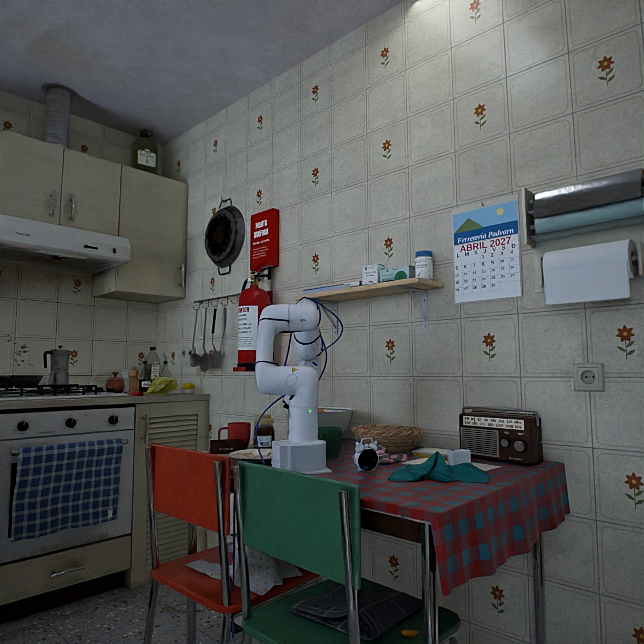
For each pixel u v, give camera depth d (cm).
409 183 192.2
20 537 196.5
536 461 142.2
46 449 205.9
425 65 191.0
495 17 172.2
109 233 265.8
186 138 310.2
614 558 135.8
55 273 275.4
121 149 308.5
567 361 148.2
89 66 242.6
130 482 237.4
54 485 206.6
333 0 200.2
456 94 180.7
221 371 266.8
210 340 276.0
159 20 211.0
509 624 153.9
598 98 147.3
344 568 92.5
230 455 150.9
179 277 294.5
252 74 250.8
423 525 102.1
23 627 197.9
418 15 194.9
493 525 109.3
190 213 300.2
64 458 210.1
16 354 258.5
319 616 115.2
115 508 224.2
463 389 170.6
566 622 142.8
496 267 165.0
